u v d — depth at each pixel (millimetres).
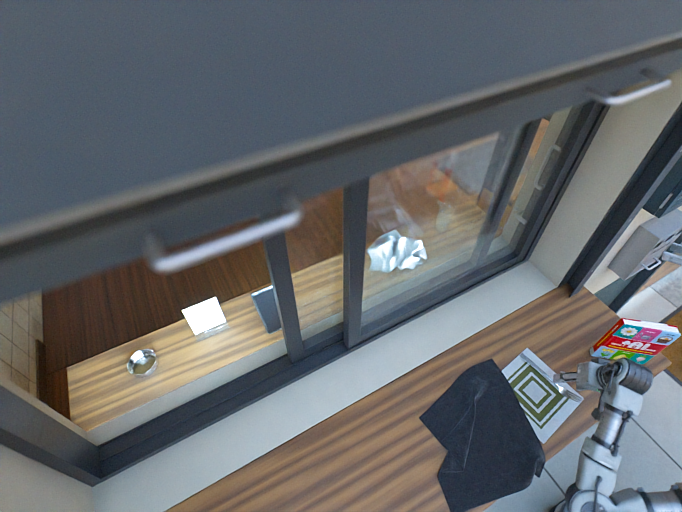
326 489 1045
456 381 1247
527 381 1254
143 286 2673
